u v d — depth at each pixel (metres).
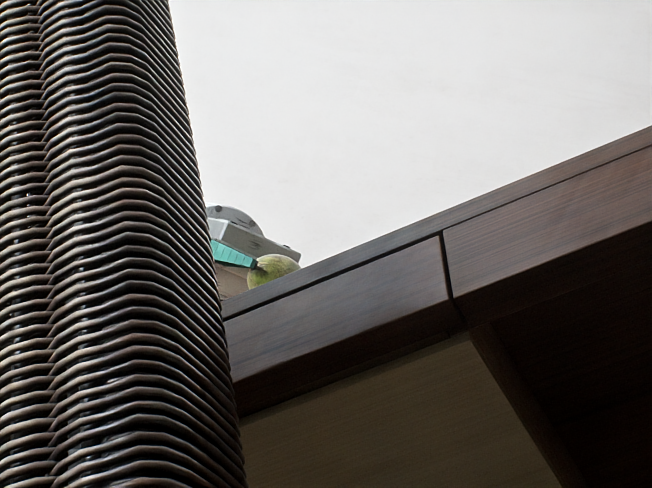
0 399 0.549
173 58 0.696
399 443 0.810
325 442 0.807
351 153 3.442
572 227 0.745
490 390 0.785
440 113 3.376
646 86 3.345
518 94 3.348
